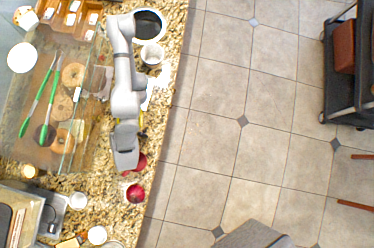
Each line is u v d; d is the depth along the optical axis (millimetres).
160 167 2070
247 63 2063
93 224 1199
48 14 1198
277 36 2045
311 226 1785
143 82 1107
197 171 2018
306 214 1807
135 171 1112
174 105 2119
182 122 2090
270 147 1941
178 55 1244
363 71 1423
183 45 2173
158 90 1237
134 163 977
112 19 793
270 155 1933
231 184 1958
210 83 2094
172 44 1256
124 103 754
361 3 1468
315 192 1818
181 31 1257
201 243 1931
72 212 1222
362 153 1787
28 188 1189
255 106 2006
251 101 2017
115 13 1326
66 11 1281
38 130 916
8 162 1307
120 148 944
